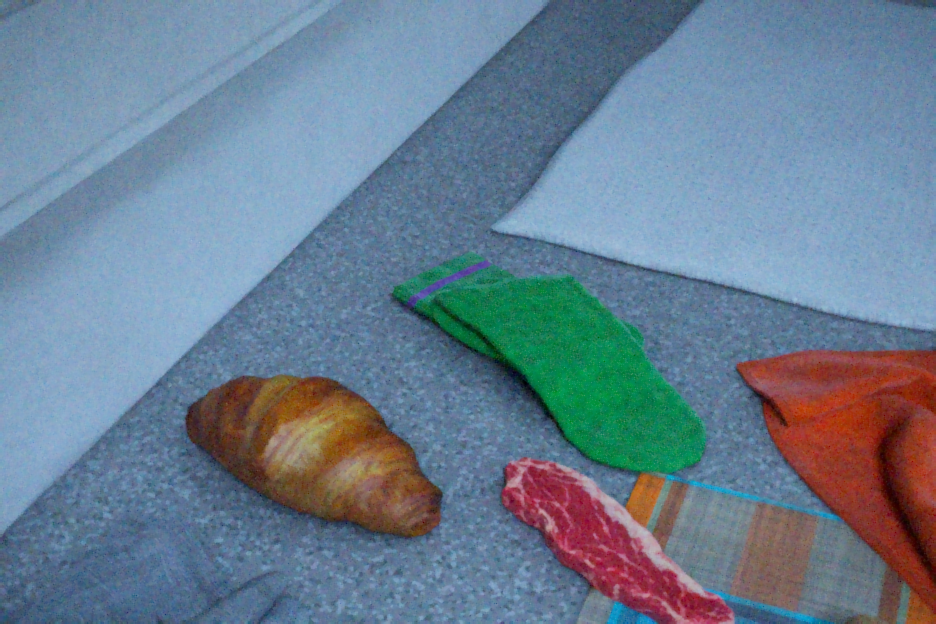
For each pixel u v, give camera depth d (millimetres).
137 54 547
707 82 1057
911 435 610
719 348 728
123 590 526
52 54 494
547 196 878
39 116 494
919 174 910
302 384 616
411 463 605
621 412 663
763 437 658
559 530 583
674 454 635
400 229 849
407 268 806
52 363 613
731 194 883
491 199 886
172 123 669
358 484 587
